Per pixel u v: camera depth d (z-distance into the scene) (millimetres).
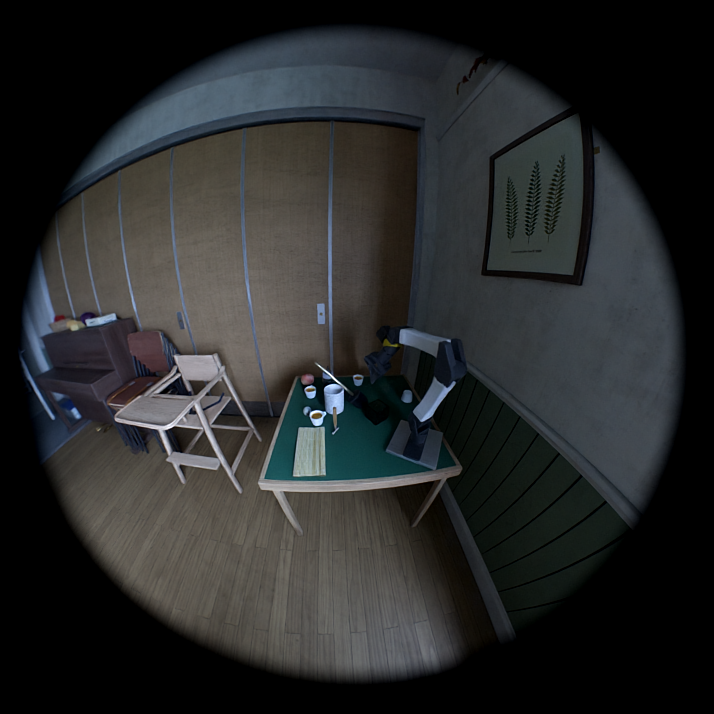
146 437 1229
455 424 1020
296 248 1196
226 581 540
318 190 1045
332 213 1119
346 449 702
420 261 1258
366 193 1076
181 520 761
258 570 630
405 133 894
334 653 324
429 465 608
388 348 746
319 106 751
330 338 1484
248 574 600
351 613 489
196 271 1168
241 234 1111
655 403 166
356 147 932
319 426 816
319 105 746
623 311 243
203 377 1098
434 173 991
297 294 1327
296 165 957
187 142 752
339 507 1021
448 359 486
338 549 783
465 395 942
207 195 956
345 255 1244
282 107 726
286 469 601
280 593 546
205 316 1316
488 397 765
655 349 173
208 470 1143
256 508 956
